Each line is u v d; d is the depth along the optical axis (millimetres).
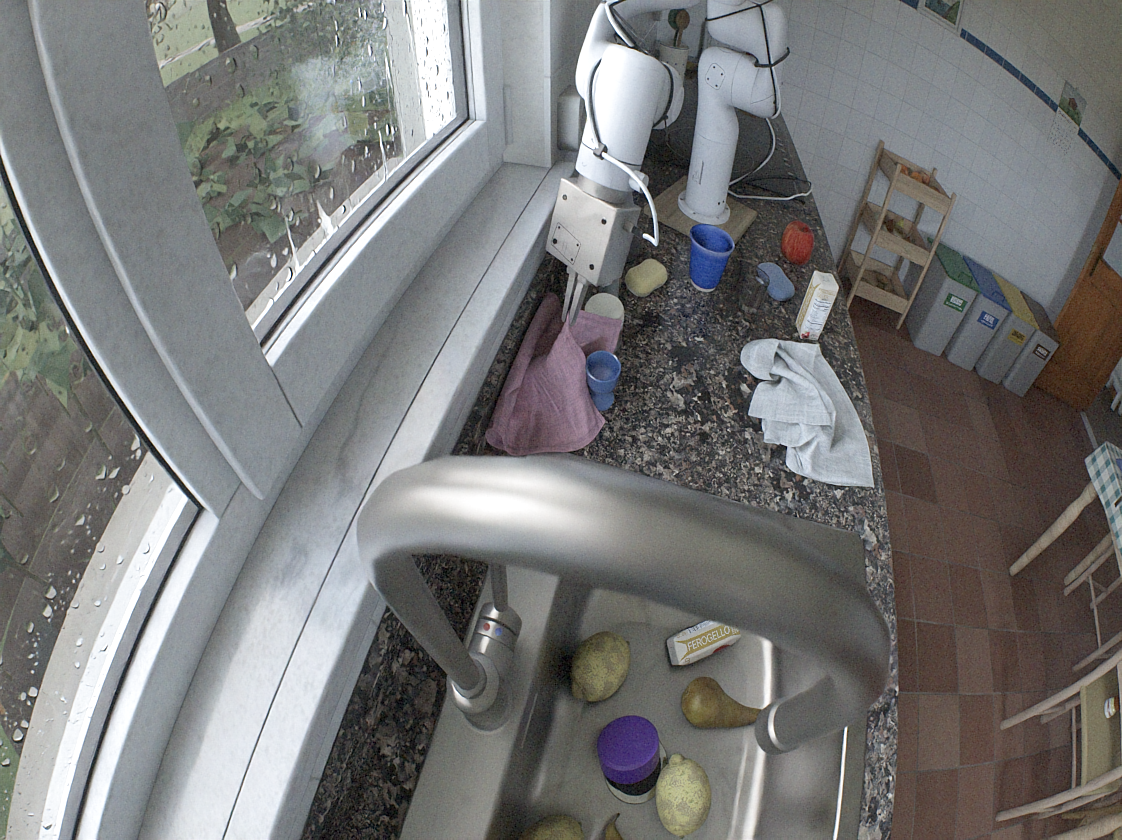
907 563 1340
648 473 561
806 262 833
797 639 79
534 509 85
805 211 995
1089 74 765
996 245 1761
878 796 304
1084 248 1329
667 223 901
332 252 369
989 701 940
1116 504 599
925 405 1805
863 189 2034
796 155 1228
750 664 577
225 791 193
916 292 1952
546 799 478
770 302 766
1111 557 1062
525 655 428
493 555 92
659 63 401
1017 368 1764
